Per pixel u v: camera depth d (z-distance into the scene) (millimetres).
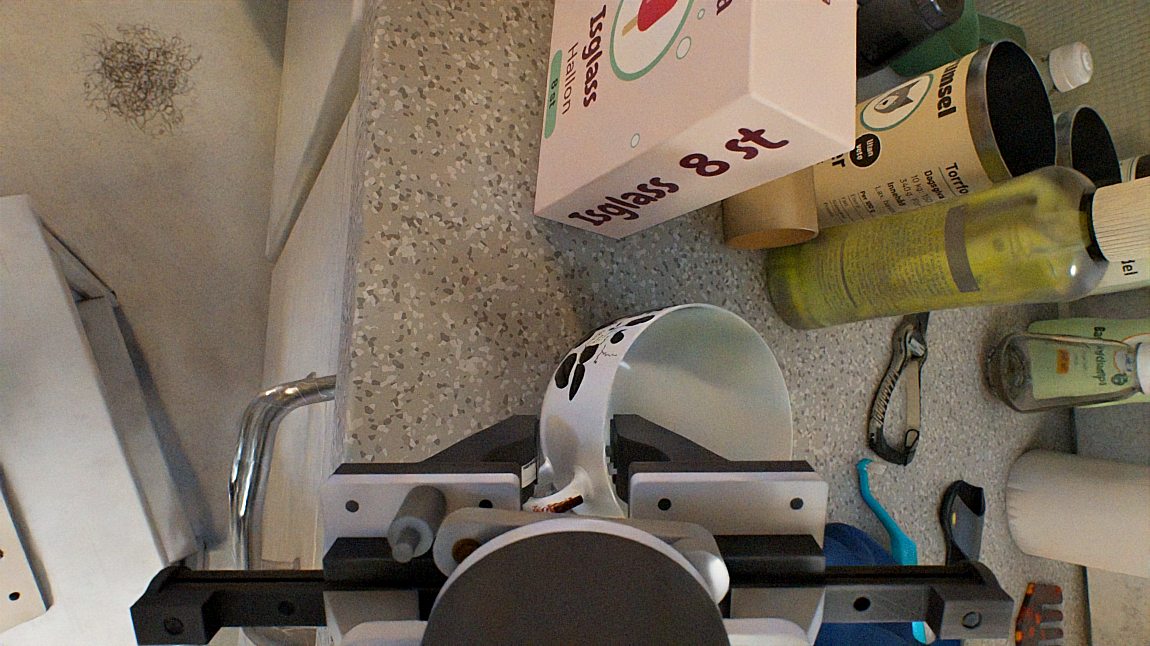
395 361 213
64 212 868
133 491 508
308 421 425
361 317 209
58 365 490
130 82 924
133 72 927
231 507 383
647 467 133
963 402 425
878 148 293
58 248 541
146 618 116
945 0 384
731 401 251
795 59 159
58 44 882
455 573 103
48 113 868
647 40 193
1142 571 388
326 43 449
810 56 162
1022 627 433
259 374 981
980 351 445
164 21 956
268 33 1037
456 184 232
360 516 128
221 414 948
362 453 204
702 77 165
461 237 231
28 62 862
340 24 387
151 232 921
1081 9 545
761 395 237
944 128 267
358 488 126
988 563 423
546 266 250
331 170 437
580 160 220
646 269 279
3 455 467
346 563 121
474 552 104
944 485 401
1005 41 270
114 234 896
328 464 340
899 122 284
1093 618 494
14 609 455
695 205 222
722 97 156
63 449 486
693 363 257
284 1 1055
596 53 222
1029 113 297
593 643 74
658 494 127
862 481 347
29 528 471
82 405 495
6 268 478
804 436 329
